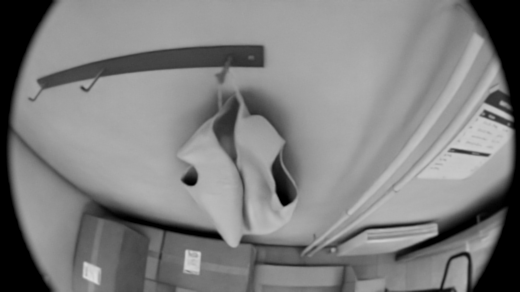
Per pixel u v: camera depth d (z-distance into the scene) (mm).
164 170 722
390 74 322
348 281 1433
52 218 942
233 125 458
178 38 308
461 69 203
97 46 307
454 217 1072
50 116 504
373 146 499
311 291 1575
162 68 355
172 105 444
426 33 239
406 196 749
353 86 359
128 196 1093
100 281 873
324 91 379
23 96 412
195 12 270
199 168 438
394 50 282
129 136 562
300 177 664
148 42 312
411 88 336
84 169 861
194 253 1322
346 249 1356
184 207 1078
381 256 1677
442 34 229
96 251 968
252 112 445
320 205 860
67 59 322
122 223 1413
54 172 1006
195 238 1378
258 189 509
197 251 1332
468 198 778
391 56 293
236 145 391
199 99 424
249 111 443
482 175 572
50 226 909
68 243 1059
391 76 325
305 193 765
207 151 381
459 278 1368
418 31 241
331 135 482
